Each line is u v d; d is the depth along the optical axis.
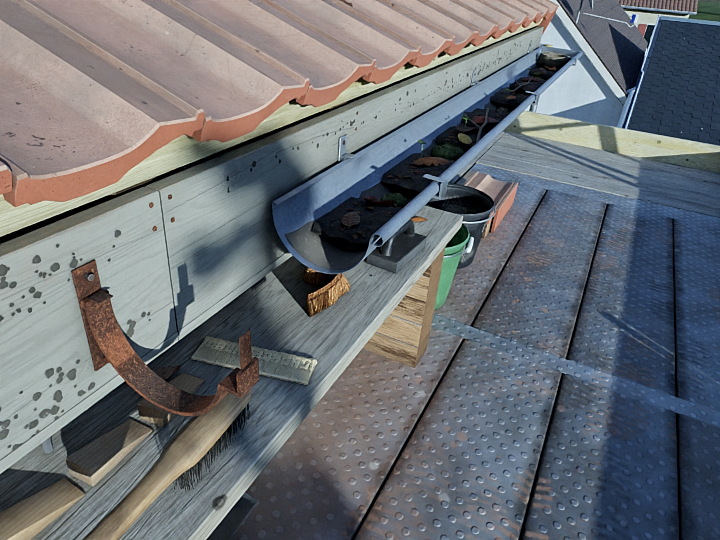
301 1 0.958
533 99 1.409
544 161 3.186
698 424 1.411
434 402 1.405
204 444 0.647
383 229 0.677
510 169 3.020
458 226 1.407
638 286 2.003
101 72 0.504
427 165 1.040
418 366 1.522
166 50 0.627
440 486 1.185
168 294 0.606
